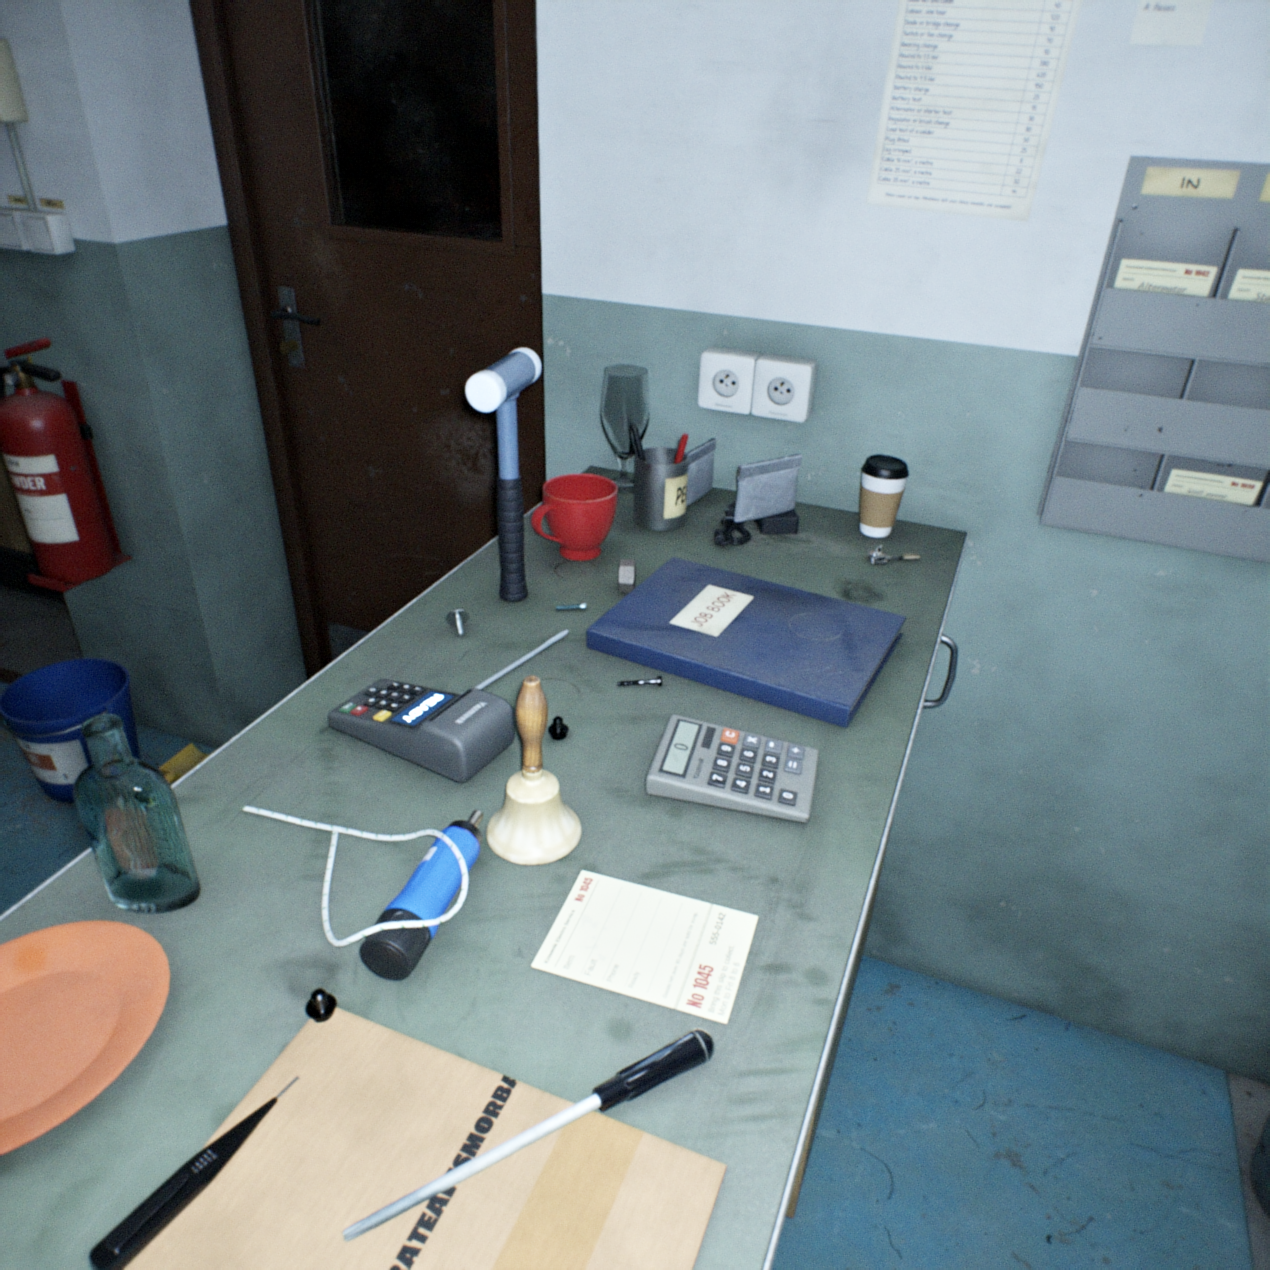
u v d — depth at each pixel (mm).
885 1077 1709
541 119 1412
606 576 1265
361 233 1970
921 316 1341
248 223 2035
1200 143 1136
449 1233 547
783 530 1391
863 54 1222
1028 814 1647
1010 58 1166
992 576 1476
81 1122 602
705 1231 557
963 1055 1752
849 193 1303
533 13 1652
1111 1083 1712
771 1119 618
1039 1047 1771
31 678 2287
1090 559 1408
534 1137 590
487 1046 657
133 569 2248
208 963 710
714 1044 646
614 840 835
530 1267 533
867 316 1368
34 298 1964
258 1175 573
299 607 2522
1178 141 1143
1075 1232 1489
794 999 698
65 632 2925
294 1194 564
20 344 2041
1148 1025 1758
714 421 1530
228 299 2101
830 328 1395
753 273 1400
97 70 1712
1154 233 1191
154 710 2481
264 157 1977
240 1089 625
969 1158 1586
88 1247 540
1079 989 1779
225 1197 561
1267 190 1129
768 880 799
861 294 1357
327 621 2551
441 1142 593
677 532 1391
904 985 1883
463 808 865
